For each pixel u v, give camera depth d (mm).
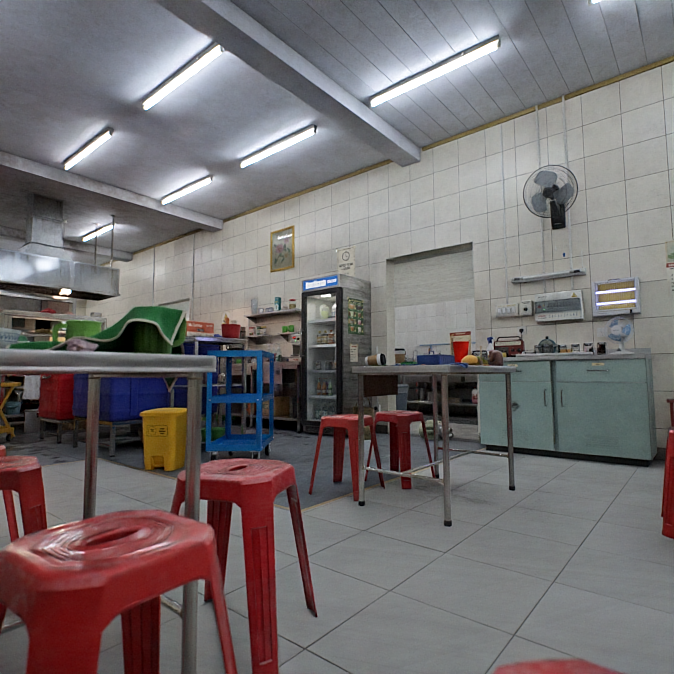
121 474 3205
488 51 3536
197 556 691
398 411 3100
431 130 4833
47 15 3268
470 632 1227
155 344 950
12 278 6174
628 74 3907
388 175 5490
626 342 3811
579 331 4045
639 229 3801
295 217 6493
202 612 1337
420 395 7815
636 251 3805
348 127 4483
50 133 4861
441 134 4915
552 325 4193
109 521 799
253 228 7089
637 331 3766
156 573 635
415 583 1516
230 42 3327
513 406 3939
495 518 2194
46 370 725
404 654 1133
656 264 3710
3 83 4025
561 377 3708
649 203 3767
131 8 3210
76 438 4404
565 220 4164
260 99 4280
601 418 3507
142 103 4271
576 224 4114
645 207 3783
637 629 1237
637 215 3816
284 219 6641
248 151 5276
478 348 4633
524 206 4424
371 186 5647
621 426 3420
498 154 4624
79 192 6039
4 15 3266
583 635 1210
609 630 1233
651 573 1581
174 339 1057
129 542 698
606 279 3934
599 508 2340
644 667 1077
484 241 4662
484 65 3817
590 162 4072
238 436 3964
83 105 4360
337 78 3974
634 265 3808
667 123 3721
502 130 4612
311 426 5249
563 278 4157
